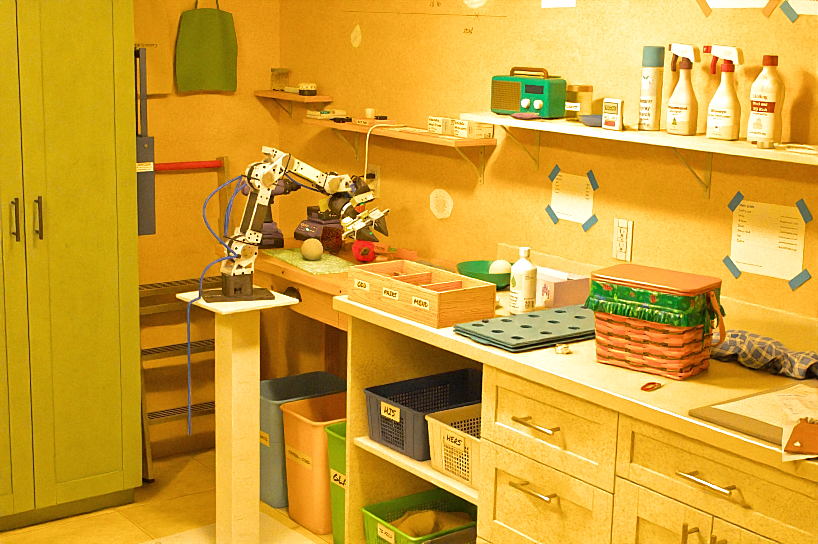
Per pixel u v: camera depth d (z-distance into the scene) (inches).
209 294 150.50
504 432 120.72
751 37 122.03
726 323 127.08
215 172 188.55
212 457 191.99
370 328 143.23
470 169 158.05
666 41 130.56
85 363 163.34
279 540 161.33
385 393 145.35
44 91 153.75
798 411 101.19
